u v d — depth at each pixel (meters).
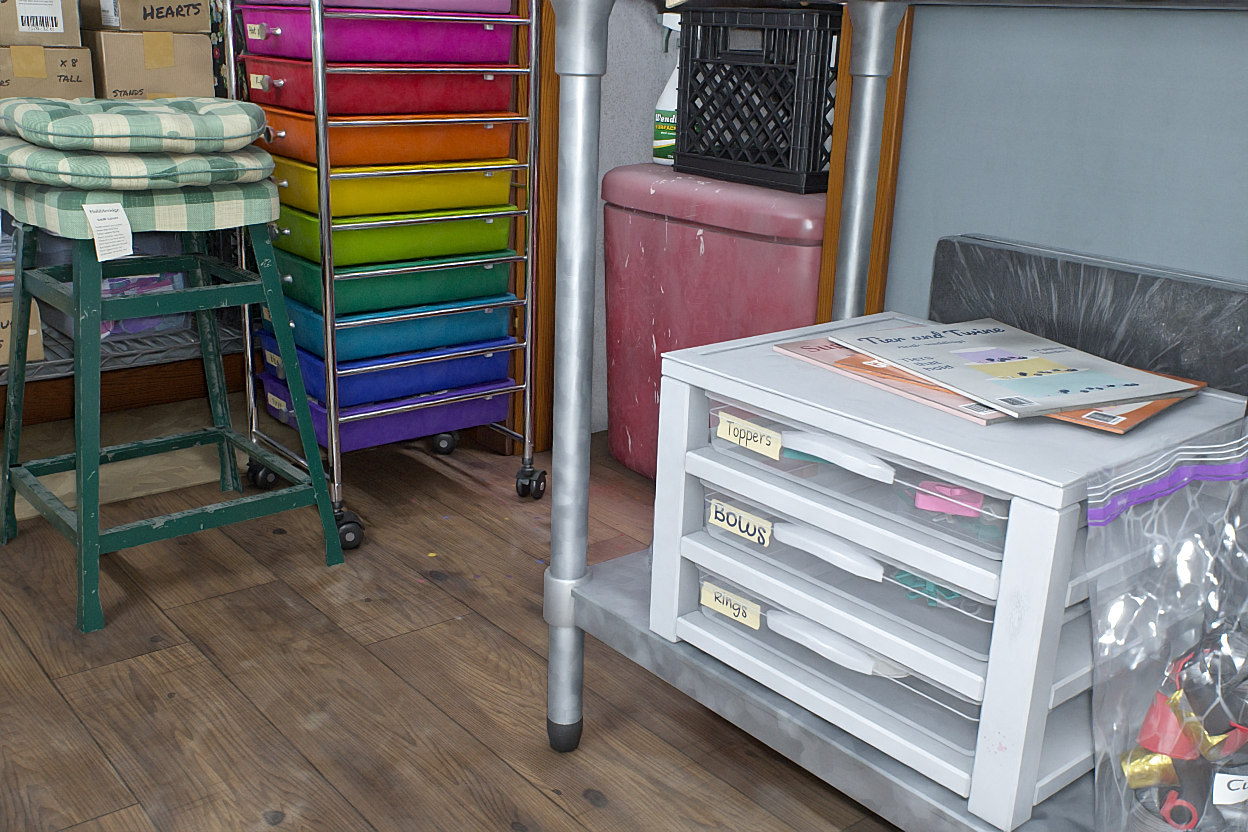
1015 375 1.121
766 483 1.121
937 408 1.063
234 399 2.707
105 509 2.111
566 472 1.346
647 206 2.163
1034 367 1.150
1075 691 0.991
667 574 1.248
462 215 1.986
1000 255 1.329
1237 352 1.151
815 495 1.095
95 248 1.637
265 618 1.755
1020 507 0.918
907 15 1.543
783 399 1.083
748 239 1.998
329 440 1.934
